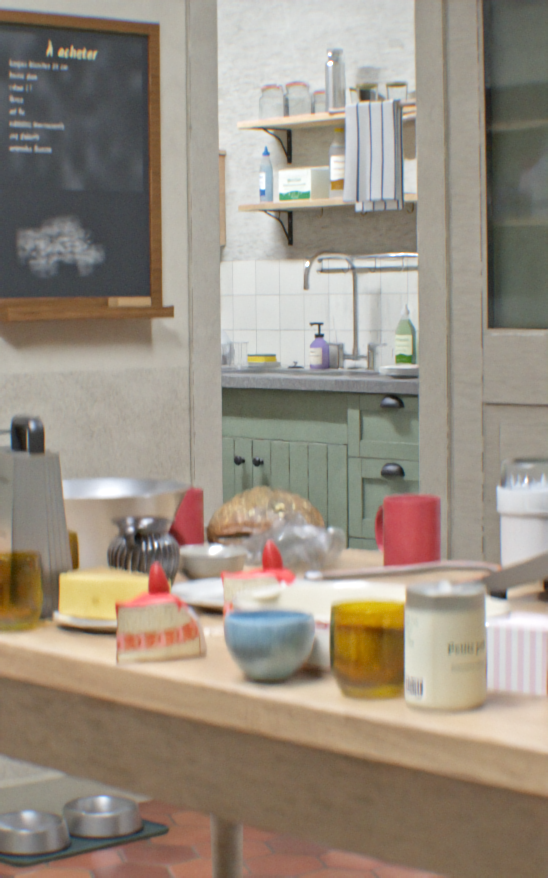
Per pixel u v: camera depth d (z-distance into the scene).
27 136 4.298
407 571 2.706
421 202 5.374
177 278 4.622
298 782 1.925
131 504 2.624
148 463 4.588
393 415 6.226
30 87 4.296
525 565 2.426
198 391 4.660
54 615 2.280
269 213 7.267
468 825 1.762
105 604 2.284
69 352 4.420
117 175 4.472
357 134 5.715
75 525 2.626
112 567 2.528
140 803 4.589
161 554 2.511
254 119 7.459
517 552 2.589
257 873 4.003
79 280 4.414
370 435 6.305
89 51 4.401
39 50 4.307
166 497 2.659
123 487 2.855
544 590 2.541
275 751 1.947
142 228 4.528
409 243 6.911
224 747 2.003
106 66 4.435
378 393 6.272
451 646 1.789
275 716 1.885
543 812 1.696
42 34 4.311
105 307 4.374
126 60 4.473
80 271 4.414
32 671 2.173
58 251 4.371
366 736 1.796
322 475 6.464
